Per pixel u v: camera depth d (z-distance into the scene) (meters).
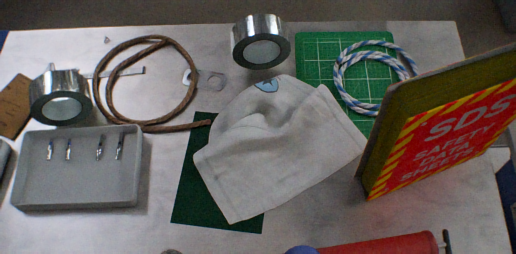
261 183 0.840
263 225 0.810
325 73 0.961
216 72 0.971
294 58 0.986
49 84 0.836
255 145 0.840
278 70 0.973
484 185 0.824
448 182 0.831
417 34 1.004
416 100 0.573
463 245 0.773
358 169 0.814
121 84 0.974
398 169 0.716
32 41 1.048
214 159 0.843
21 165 0.864
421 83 0.585
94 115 0.939
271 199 0.829
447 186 0.828
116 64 1.001
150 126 0.908
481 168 0.841
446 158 0.771
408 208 0.811
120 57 1.010
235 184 0.841
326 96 0.897
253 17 0.892
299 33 1.017
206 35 1.029
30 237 0.815
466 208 0.805
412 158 0.694
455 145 0.724
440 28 1.010
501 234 0.778
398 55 0.978
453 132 0.661
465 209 0.804
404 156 0.670
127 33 1.044
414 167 0.742
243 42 0.890
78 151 0.896
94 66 1.002
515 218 1.372
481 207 0.804
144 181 0.862
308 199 0.830
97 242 0.807
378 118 0.650
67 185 0.861
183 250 0.794
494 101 0.613
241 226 0.810
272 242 0.794
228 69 0.980
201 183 0.854
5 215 0.838
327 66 0.969
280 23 0.904
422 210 0.808
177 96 0.952
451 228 0.789
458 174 0.838
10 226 0.827
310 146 0.876
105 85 0.975
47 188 0.859
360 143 0.874
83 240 0.809
